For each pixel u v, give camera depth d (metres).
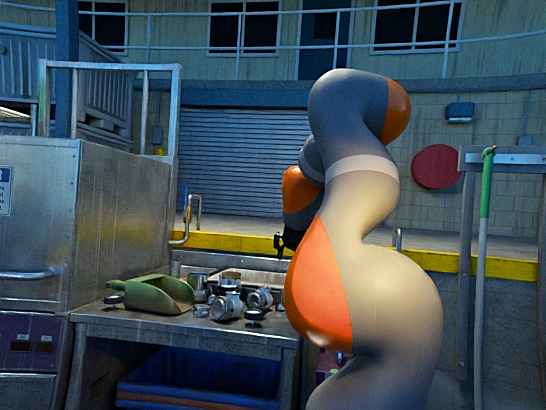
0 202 1.308
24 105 4.477
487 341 1.735
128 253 1.586
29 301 1.280
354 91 0.728
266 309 1.405
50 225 1.275
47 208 1.278
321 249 0.570
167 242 1.897
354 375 0.582
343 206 0.609
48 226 1.277
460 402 1.753
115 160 1.456
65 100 4.068
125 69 1.973
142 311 1.297
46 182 1.281
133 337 1.223
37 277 1.217
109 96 4.901
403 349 0.524
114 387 1.551
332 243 0.571
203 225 2.697
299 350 1.889
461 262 1.729
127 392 1.401
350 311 0.518
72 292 1.282
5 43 4.493
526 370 1.710
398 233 1.760
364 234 0.653
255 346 1.148
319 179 0.949
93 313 1.253
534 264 1.701
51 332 1.260
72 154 1.265
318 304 0.533
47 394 1.257
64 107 4.069
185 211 1.935
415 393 0.528
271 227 2.997
